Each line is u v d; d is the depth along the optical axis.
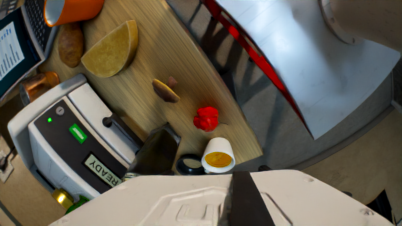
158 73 0.246
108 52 0.202
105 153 0.235
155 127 0.313
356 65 0.148
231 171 1.494
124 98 0.283
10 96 0.179
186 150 0.338
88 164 0.194
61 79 0.276
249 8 0.149
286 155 1.287
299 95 0.202
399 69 0.388
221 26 0.796
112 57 0.207
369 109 0.848
